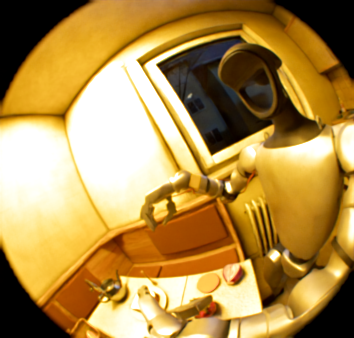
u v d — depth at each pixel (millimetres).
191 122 847
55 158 803
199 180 358
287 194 153
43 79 285
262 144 231
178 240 869
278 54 457
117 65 736
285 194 158
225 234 781
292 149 133
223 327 51
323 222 86
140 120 830
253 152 268
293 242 166
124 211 1037
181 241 865
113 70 762
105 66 759
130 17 315
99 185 1037
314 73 356
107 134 905
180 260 929
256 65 108
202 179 361
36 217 421
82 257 651
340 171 59
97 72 786
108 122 880
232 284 273
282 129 155
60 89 601
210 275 348
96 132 923
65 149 962
